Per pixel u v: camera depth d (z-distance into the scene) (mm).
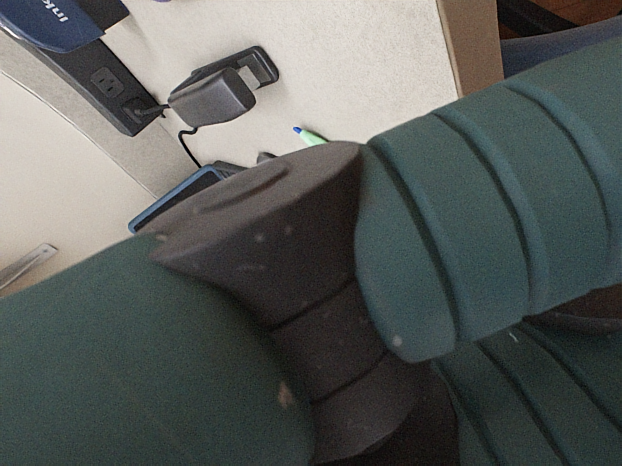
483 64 161
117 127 514
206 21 248
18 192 531
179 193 570
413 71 164
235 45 248
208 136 474
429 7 134
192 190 576
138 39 362
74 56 436
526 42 426
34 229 553
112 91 464
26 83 495
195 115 262
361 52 176
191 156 635
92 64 447
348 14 162
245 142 395
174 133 596
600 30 380
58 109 516
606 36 374
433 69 156
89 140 562
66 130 544
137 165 603
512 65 432
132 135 497
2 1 279
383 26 155
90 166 576
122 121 483
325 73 207
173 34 299
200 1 233
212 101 225
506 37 852
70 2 295
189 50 303
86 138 562
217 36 254
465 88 156
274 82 241
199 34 269
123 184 616
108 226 617
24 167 528
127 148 585
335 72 200
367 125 219
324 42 187
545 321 51
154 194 634
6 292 558
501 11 718
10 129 512
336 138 256
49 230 564
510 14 710
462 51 147
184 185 567
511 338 52
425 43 148
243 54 238
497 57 168
